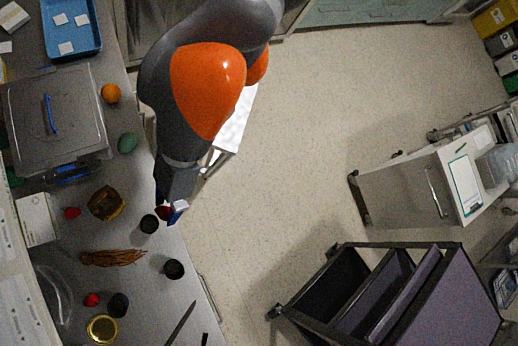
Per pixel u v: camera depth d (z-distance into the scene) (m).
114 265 0.853
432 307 1.073
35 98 0.766
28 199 0.774
